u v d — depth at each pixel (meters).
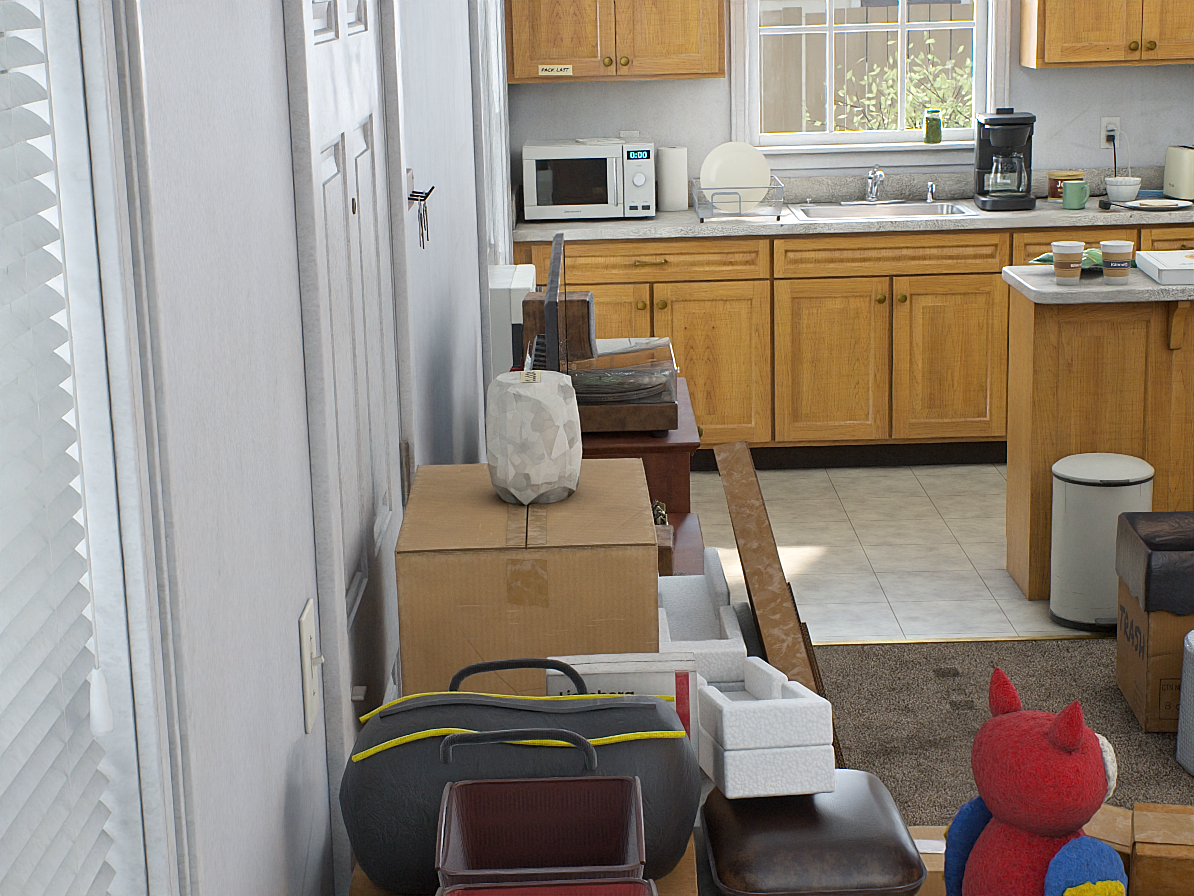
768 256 7.441
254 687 1.877
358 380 2.765
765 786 2.179
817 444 7.614
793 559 6.533
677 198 7.847
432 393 3.955
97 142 1.316
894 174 7.965
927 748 4.946
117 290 1.336
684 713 2.192
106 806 1.399
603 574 2.566
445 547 2.561
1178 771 4.772
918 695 5.303
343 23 2.709
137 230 1.373
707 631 2.920
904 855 2.129
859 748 4.958
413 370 3.325
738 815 2.210
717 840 2.201
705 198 7.981
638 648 2.588
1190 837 2.256
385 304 3.144
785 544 6.705
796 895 2.106
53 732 1.283
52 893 1.265
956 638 5.725
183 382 1.594
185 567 1.583
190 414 1.617
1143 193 7.882
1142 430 5.947
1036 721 2.075
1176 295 5.738
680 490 4.743
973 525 6.870
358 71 2.867
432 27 4.208
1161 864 2.245
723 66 7.591
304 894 2.150
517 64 7.567
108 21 1.324
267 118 2.041
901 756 4.898
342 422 2.598
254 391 1.919
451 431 4.431
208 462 1.686
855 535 6.788
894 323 7.496
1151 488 5.733
